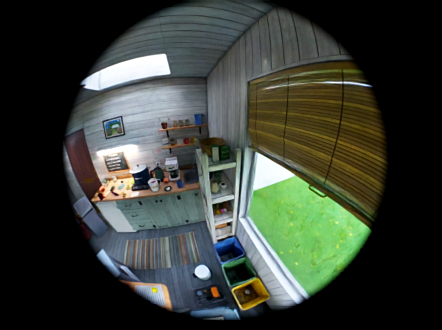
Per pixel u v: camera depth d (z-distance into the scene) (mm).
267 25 300
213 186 973
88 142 1071
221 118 1173
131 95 1199
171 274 944
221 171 1386
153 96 1352
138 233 1447
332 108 231
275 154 565
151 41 424
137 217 1339
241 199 993
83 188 1207
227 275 1021
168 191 1395
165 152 1752
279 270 552
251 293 751
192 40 543
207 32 466
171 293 673
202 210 1733
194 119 1732
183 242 1476
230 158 926
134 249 1133
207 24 382
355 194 194
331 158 266
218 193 1018
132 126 1383
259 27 348
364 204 161
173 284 809
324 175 309
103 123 1123
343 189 243
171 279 872
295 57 276
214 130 1516
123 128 1317
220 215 1176
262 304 574
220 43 620
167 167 1499
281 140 486
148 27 273
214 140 1158
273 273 547
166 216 1528
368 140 143
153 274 864
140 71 991
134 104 1274
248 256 981
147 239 1387
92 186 1325
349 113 183
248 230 957
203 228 1779
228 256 1296
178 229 1707
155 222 1503
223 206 1275
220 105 1141
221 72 961
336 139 241
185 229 1726
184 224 1725
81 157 1066
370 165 142
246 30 442
